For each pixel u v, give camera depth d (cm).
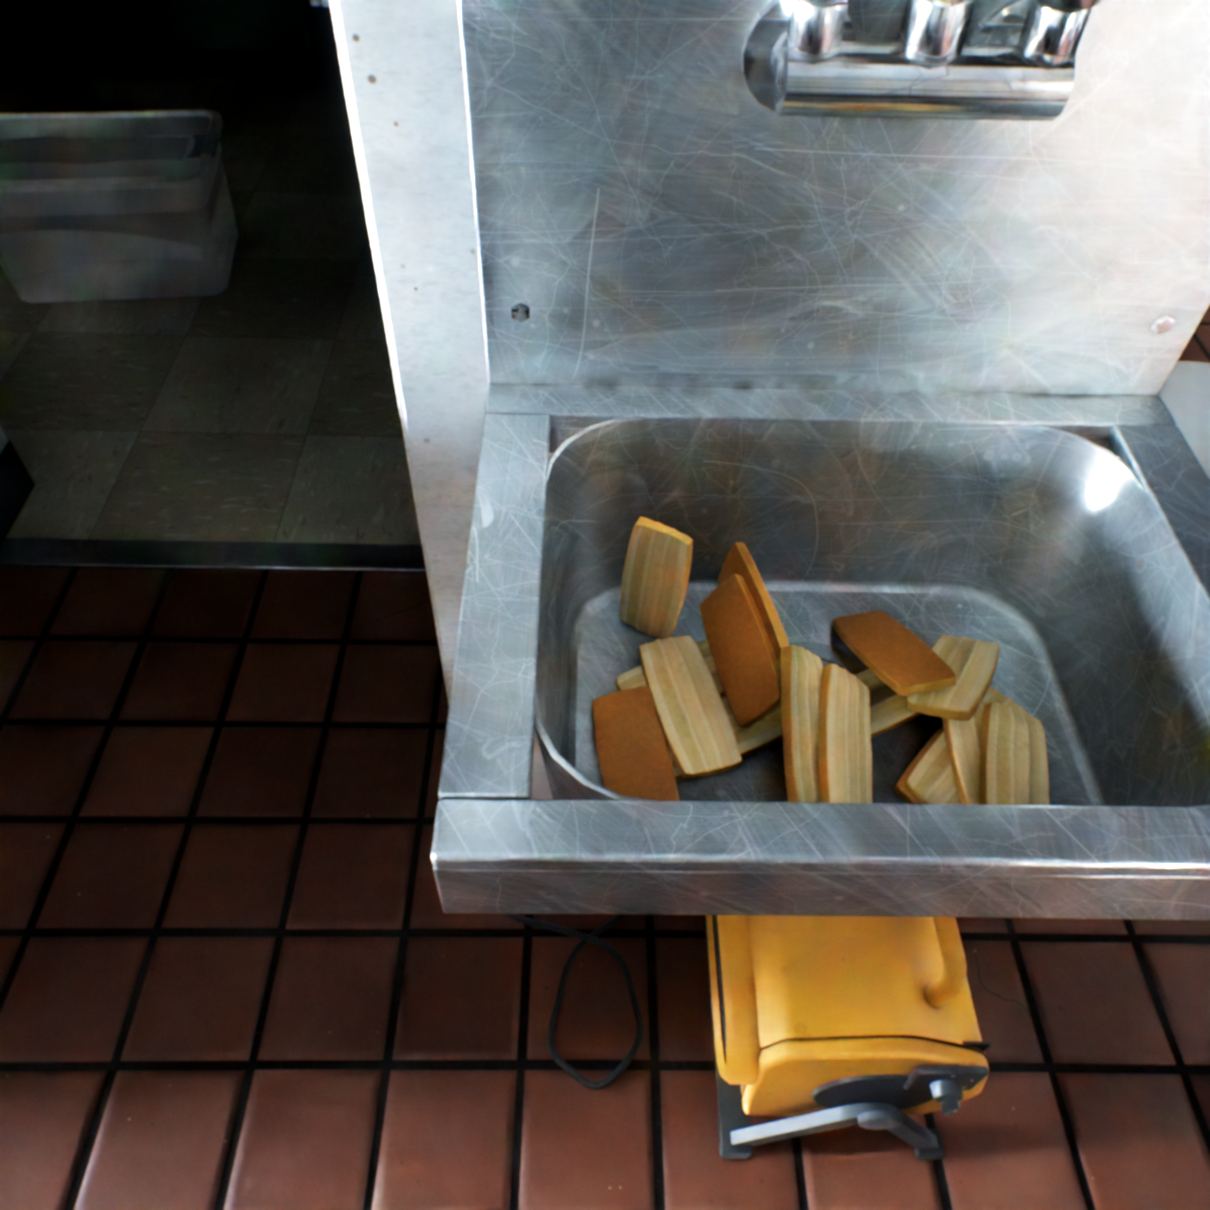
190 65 282.0
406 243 58.7
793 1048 89.4
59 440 179.4
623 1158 106.0
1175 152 49.3
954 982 90.3
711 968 106.0
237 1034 113.1
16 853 126.9
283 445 180.3
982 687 57.5
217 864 126.6
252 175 246.9
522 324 56.5
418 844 129.3
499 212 51.4
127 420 183.7
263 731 139.9
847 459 60.3
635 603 62.4
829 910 43.2
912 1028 90.0
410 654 149.6
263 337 202.1
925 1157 105.8
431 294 61.3
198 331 202.8
